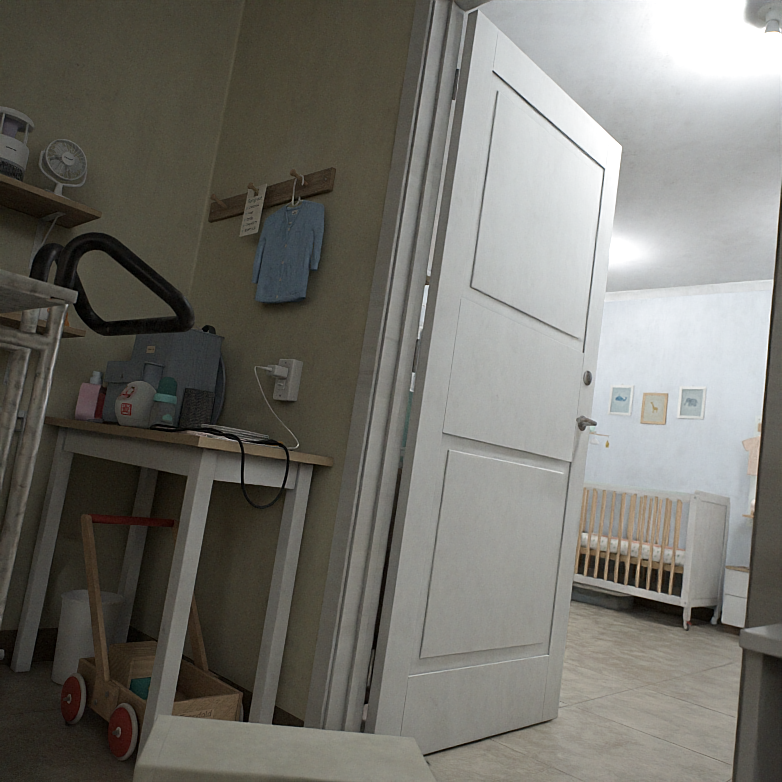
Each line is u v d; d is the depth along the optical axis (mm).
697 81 3069
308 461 1773
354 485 1761
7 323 1940
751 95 3112
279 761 957
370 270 1893
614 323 6239
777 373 1144
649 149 3703
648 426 5849
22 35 2125
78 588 2279
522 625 2213
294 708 1773
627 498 5854
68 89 2225
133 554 2307
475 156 1990
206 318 2429
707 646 4207
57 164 2081
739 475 5297
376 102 2013
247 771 912
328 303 1988
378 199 1926
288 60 2384
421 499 1854
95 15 2281
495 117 2058
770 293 5393
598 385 6231
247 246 2337
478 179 2013
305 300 2064
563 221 2340
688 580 4705
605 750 2149
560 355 2340
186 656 2130
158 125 2444
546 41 2951
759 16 2601
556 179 2303
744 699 760
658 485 5699
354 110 2078
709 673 3463
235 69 2629
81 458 2277
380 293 1830
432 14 1919
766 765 774
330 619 1729
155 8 2427
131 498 2401
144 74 2404
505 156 2097
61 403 2229
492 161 2051
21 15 2122
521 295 2172
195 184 2551
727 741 2418
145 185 2414
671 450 5681
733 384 5451
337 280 1980
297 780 916
